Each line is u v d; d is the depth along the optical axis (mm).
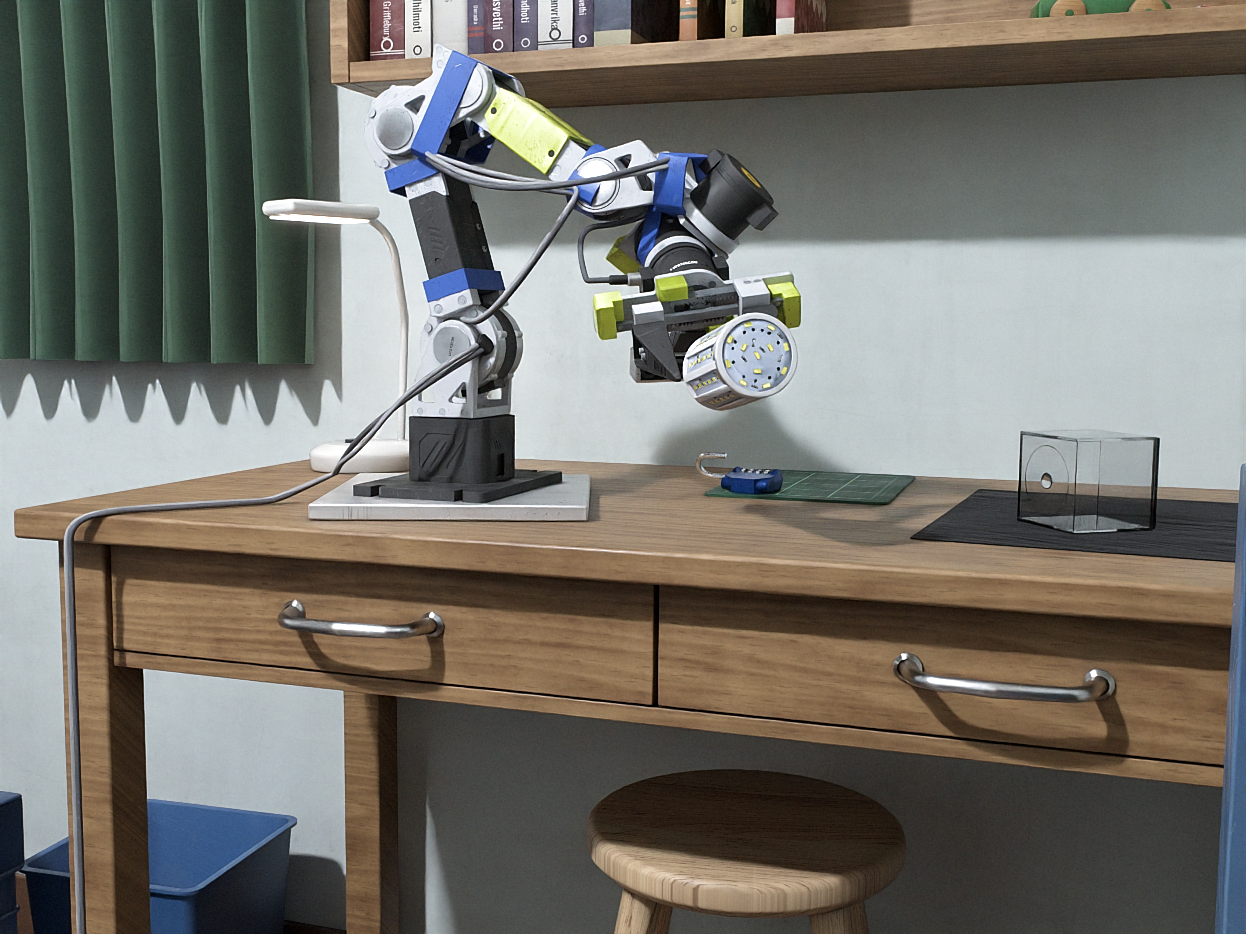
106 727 1183
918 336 1475
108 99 1733
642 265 1121
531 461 1596
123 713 1200
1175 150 1373
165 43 1647
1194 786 1426
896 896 1544
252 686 1808
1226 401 1380
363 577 1089
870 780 1541
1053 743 922
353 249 1695
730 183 1081
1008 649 926
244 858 1582
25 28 1708
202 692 1836
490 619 1055
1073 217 1411
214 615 1141
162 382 1809
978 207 1441
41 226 1740
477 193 1631
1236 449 1381
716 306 1070
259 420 1764
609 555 984
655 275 1082
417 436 1189
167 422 1813
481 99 1138
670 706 1013
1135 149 1385
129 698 1206
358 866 1676
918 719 951
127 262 1697
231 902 1577
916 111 1453
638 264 1172
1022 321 1438
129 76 1684
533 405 1634
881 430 1498
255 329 1704
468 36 1415
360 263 1693
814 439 1524
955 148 1443
